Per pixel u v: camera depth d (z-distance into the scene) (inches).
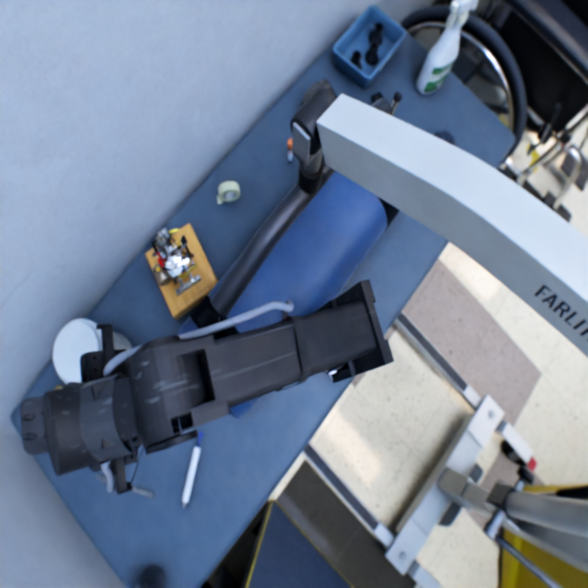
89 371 15.41
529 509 24.56
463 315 56.97
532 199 9.79
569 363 56.32
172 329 32.95
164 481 30.47
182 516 30.00
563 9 42.67
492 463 52.84
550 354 56.45
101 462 11.90
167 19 22.54
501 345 56.34
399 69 39.51
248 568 34.01
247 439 31.48
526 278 10.00
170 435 10.13
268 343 12.68
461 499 40.56
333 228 28.61
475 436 47.83
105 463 12.17
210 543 29.71
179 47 25.02
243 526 30.21
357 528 50.38
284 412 32.05
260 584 32.35
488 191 10.10
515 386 55.21
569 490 30.53
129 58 22.08
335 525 50.34
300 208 18.79
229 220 35.17
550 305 9.84
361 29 39.76
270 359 12.55
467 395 49.53
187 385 10.76
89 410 10.69
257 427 31.71
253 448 31.36
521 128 44.32
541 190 62.11
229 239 34.81
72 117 21.20
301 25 35.84
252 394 11.93
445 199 10.62
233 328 26.66
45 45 16.81
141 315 33.05
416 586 49.10
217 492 30.53
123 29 20.33
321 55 39.47
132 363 10.67
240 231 35.01
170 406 10.31
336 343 14.18
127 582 28.66
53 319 31.63
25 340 29.72
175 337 11.56
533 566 25.81
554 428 54.20
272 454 31.34
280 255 27.95
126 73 22.65
